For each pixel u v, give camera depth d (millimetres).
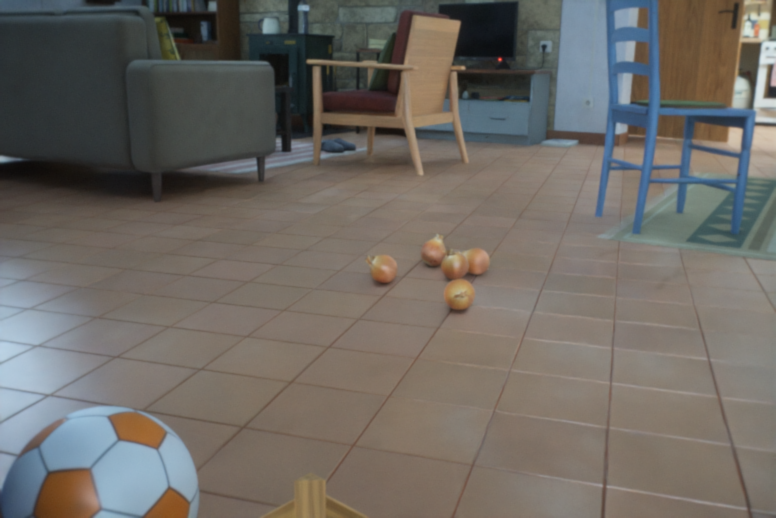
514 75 6196
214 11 7149
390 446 1253
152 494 823
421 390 1467
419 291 2098
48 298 1987
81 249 2495
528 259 2459
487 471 1181
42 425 1305
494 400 1429
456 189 3787
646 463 1212
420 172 4242
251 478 1150
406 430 1308
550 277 2257
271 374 1531
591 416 1371
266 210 3186
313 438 1277
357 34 6816
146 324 1811
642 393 1470
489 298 2047
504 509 1081
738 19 6038
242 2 7342
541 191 3769
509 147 5706
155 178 3289
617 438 1291
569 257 2494
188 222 2931
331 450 1237
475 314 1915
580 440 1283
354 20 6807
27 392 1436
